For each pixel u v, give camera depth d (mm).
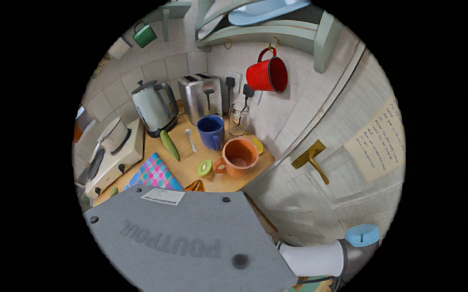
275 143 294
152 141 294
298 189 347
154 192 54
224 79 337
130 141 200
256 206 998
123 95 160
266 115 280
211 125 301
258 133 359
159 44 123
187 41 188
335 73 65
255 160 208
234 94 346
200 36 150
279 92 149
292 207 447
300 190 338
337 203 194
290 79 154
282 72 141
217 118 275
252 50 163
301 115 175
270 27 53
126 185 166
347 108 96
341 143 141
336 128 140
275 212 661
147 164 227
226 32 101
